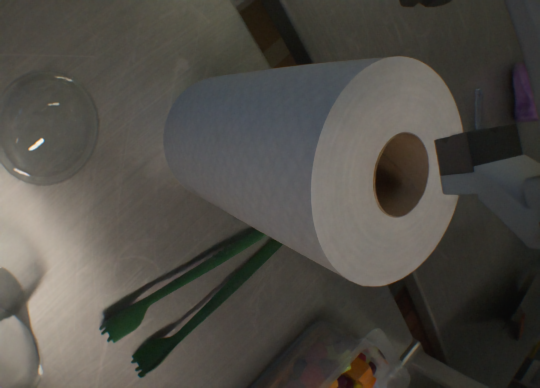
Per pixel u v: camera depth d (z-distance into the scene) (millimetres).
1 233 307
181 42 364
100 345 372
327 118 175
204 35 374
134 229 373
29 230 321
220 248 424
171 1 351
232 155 244
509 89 686
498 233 748
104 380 379
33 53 297
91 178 344
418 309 686
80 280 352
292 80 222
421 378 700
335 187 185
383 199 236
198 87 349
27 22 288
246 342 463
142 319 354
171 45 359
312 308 507
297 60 465
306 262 487
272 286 468
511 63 680
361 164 191
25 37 290
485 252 730
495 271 776
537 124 785
